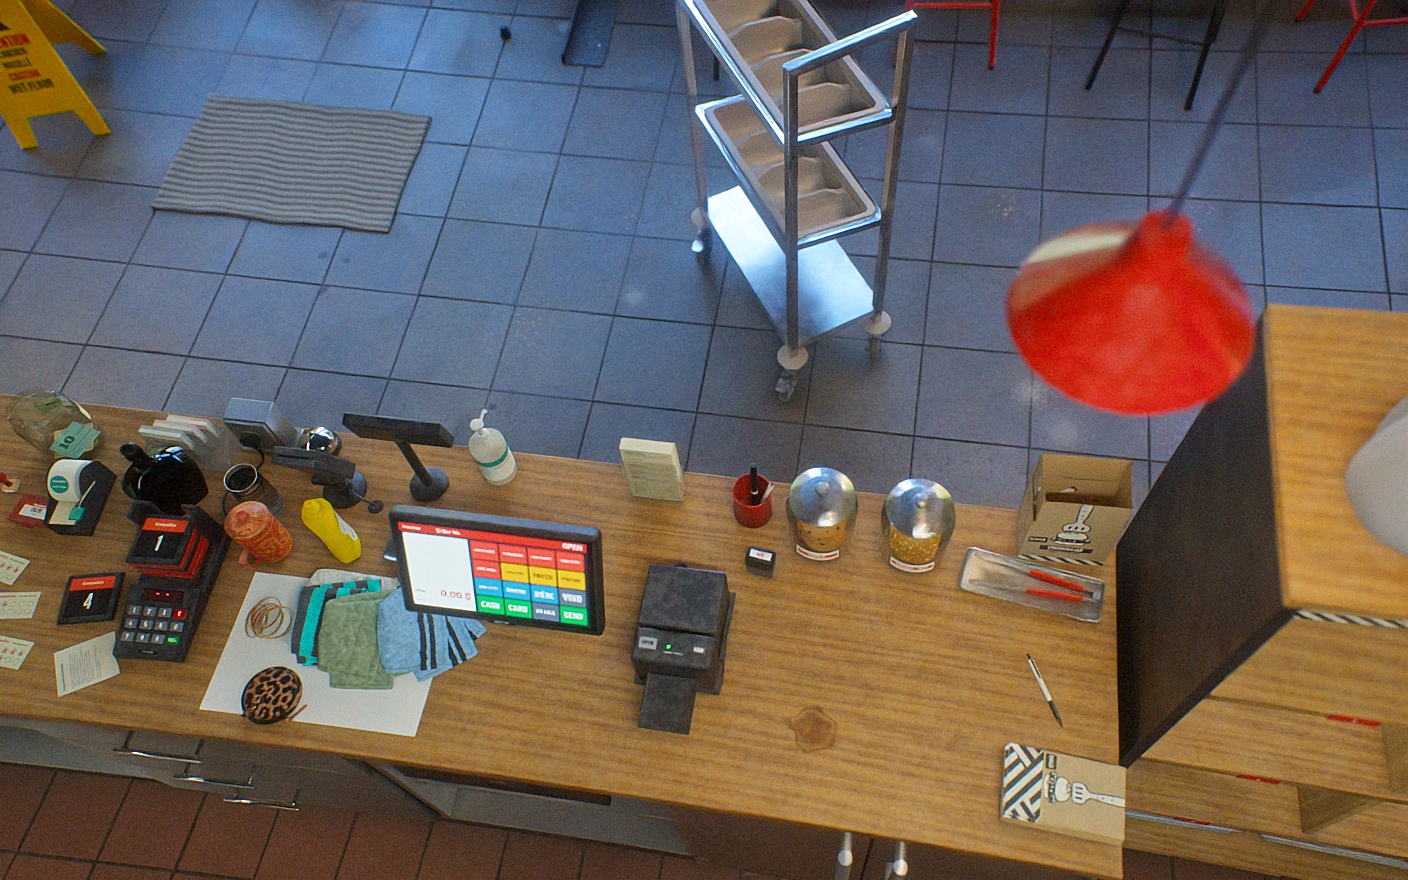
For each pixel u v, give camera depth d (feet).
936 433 11.095
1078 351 3.527
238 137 13.563
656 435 11.292
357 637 7.065
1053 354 3.575
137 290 12.573
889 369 11.488
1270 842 8.855
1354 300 11.511
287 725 7.026
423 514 6.371
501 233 12.674
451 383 11.747
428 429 7.004
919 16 13.859
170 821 9.791
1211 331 3.482
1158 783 7.926
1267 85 12.927
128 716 7.127
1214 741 6.793
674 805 6.969
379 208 12.922
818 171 10.424
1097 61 12.798
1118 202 12.306
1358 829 7.734
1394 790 6.586
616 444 11.271
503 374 11.762
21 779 10.062
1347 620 5.764
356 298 12.356
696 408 11.416
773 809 6.589
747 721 6.842
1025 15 13.733
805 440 11.154
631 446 7.028
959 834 6.465
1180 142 12.637
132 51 14.359
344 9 14.545
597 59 13.857
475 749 6.871
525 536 6.296
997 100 13.129
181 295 12.508
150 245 12.872
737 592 7.244
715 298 12.058
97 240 12.944
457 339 12.013
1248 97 12.868
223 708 7.105
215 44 14.355
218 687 7.172
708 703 6.910
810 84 9.343
